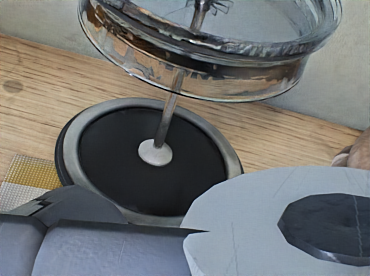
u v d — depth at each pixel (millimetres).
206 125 326
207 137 324
